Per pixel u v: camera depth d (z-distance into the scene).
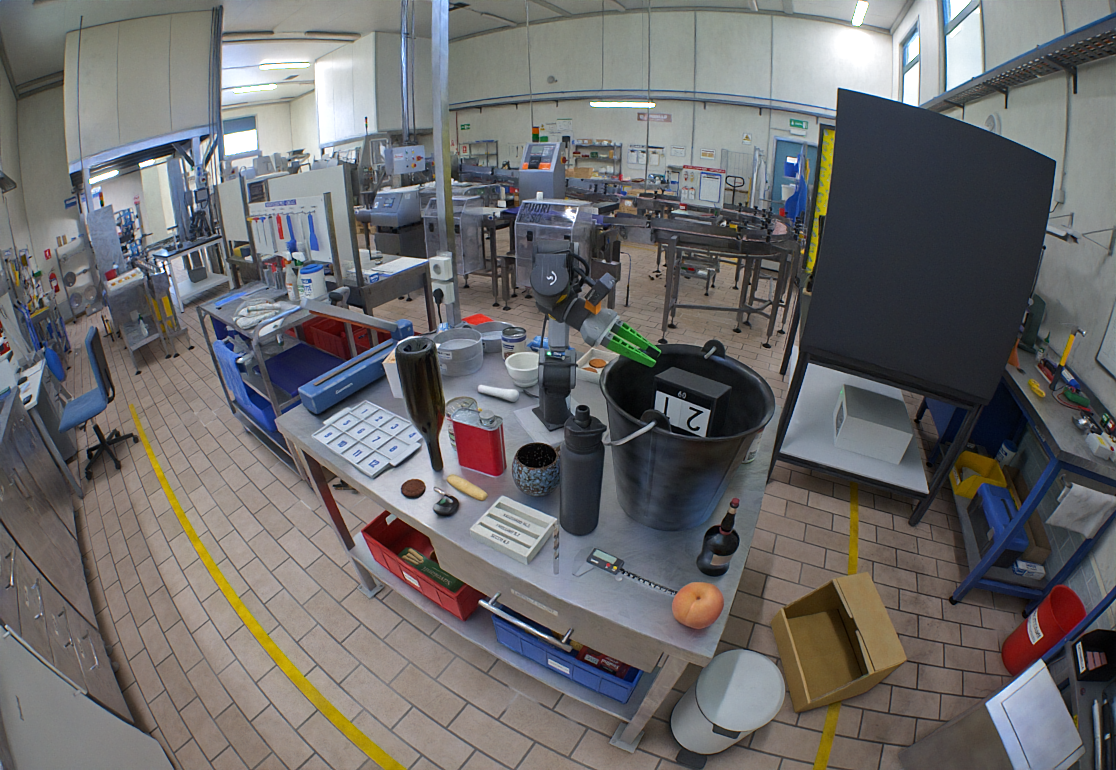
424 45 9.081
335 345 2.499
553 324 1.005
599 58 8.170
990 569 1.103
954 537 1.497
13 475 0.712
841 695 0.947
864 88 5.725
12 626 0.305
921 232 1.163
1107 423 0.780
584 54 8.273
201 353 3.329
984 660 0.886
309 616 1.326
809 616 1.314
